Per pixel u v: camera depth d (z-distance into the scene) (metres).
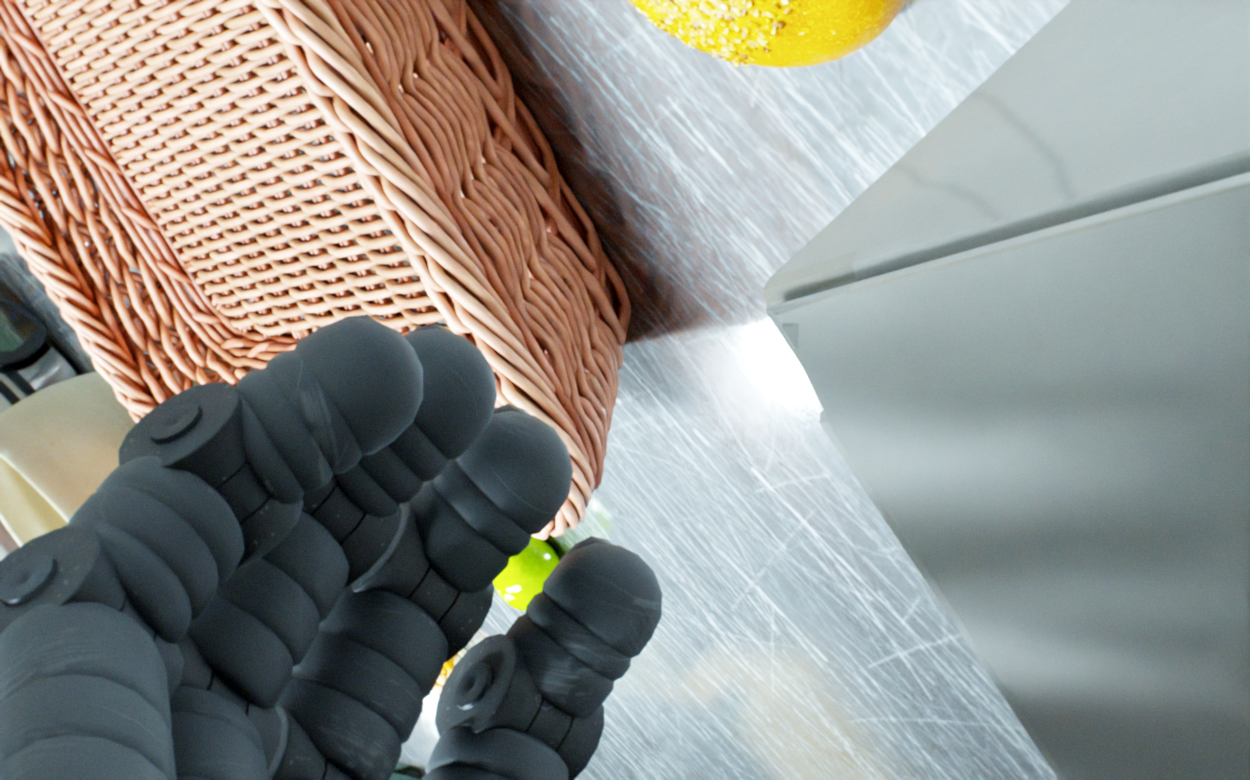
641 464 0.507
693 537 0.515
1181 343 0.102
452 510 0.178
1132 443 0.112
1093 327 0.107
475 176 0.398
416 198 0.378
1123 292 0.103
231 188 0.558
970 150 0.133
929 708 0.479
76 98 0.615
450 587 0.179
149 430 0.142
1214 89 0.106
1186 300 0.100
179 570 0.133
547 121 0.422
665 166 0.399
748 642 0.535
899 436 0.131
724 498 0.484
